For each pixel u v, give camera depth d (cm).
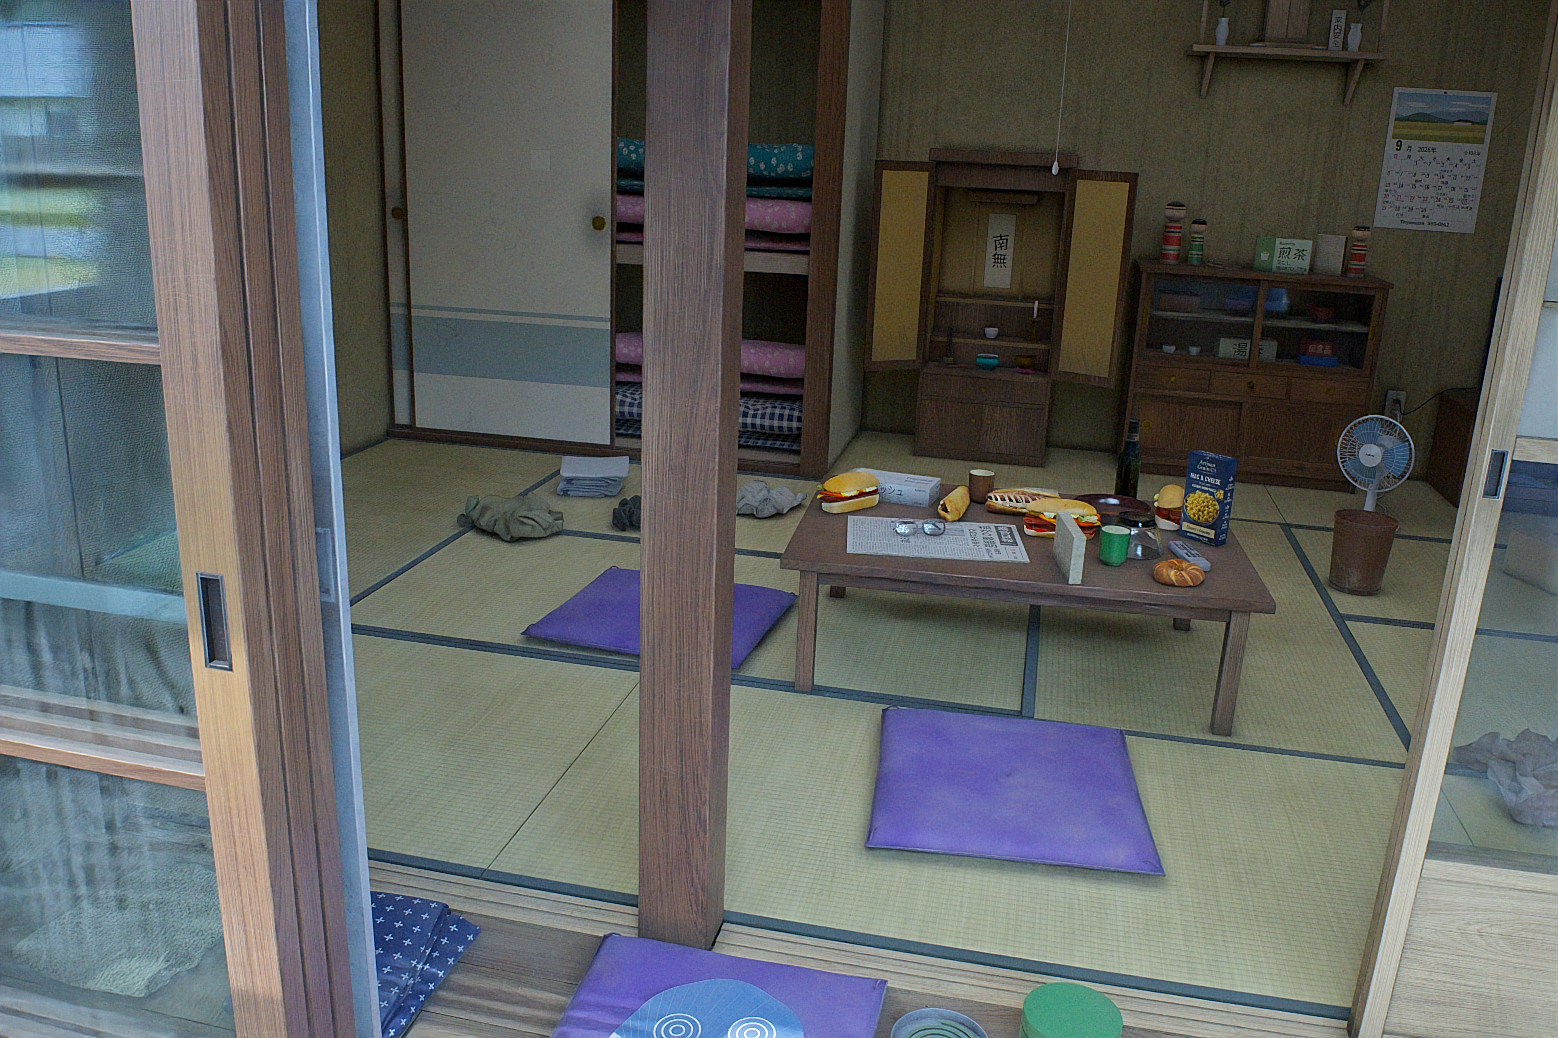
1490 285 476.6
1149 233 499.6
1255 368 470.3
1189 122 484.9
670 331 163.0
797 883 209.7
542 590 339.4
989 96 498.7
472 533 384.7
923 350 493.2
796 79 513.3
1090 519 290.4
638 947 182.1
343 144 447.2
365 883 108.3
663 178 157.7
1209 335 504.1
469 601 329.2
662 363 164.4
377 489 427.1
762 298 541.8
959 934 197.5
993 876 213.9
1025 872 215.4
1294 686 296.6
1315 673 304.7
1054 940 196.8
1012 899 207.4
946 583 266.4
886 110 508.9
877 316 477.3
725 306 162.0
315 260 92.4
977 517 307.3
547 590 339.6
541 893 203.6
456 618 317.3
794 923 198.7
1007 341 501.8
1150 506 323.5
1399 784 250.5
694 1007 169.1
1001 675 296.8
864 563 270.1
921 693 285.2
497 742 253.8
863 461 492.3
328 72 432.8
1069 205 463.1
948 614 334.4
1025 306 507.0
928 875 213.5
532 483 442.2
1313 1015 181.2
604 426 479.8
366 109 459.4
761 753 254.1
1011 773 241.7
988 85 497.6
